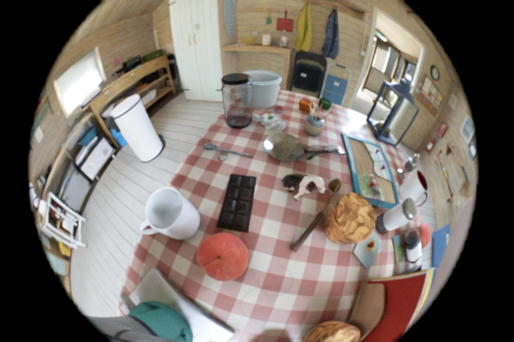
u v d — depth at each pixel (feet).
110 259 2.051
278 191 1.026
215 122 1.522
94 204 3.011
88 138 2.783
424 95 2.514
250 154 1.236
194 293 0.579
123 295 0.310
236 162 1.182
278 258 0.745
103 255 2.025
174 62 6.473
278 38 4.470
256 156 1.223
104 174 3.897
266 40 3.785
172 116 6.027
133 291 0.440
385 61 8.296
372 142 1.419
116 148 4.839
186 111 6.221
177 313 0.426
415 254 0.415
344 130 1.512
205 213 0.916
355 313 0.376
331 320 0.418
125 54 3.665
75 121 2.399
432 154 3.370
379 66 9.995
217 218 0.899
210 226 0.863
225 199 0.970
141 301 0.410
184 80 5.751
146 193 3.566
